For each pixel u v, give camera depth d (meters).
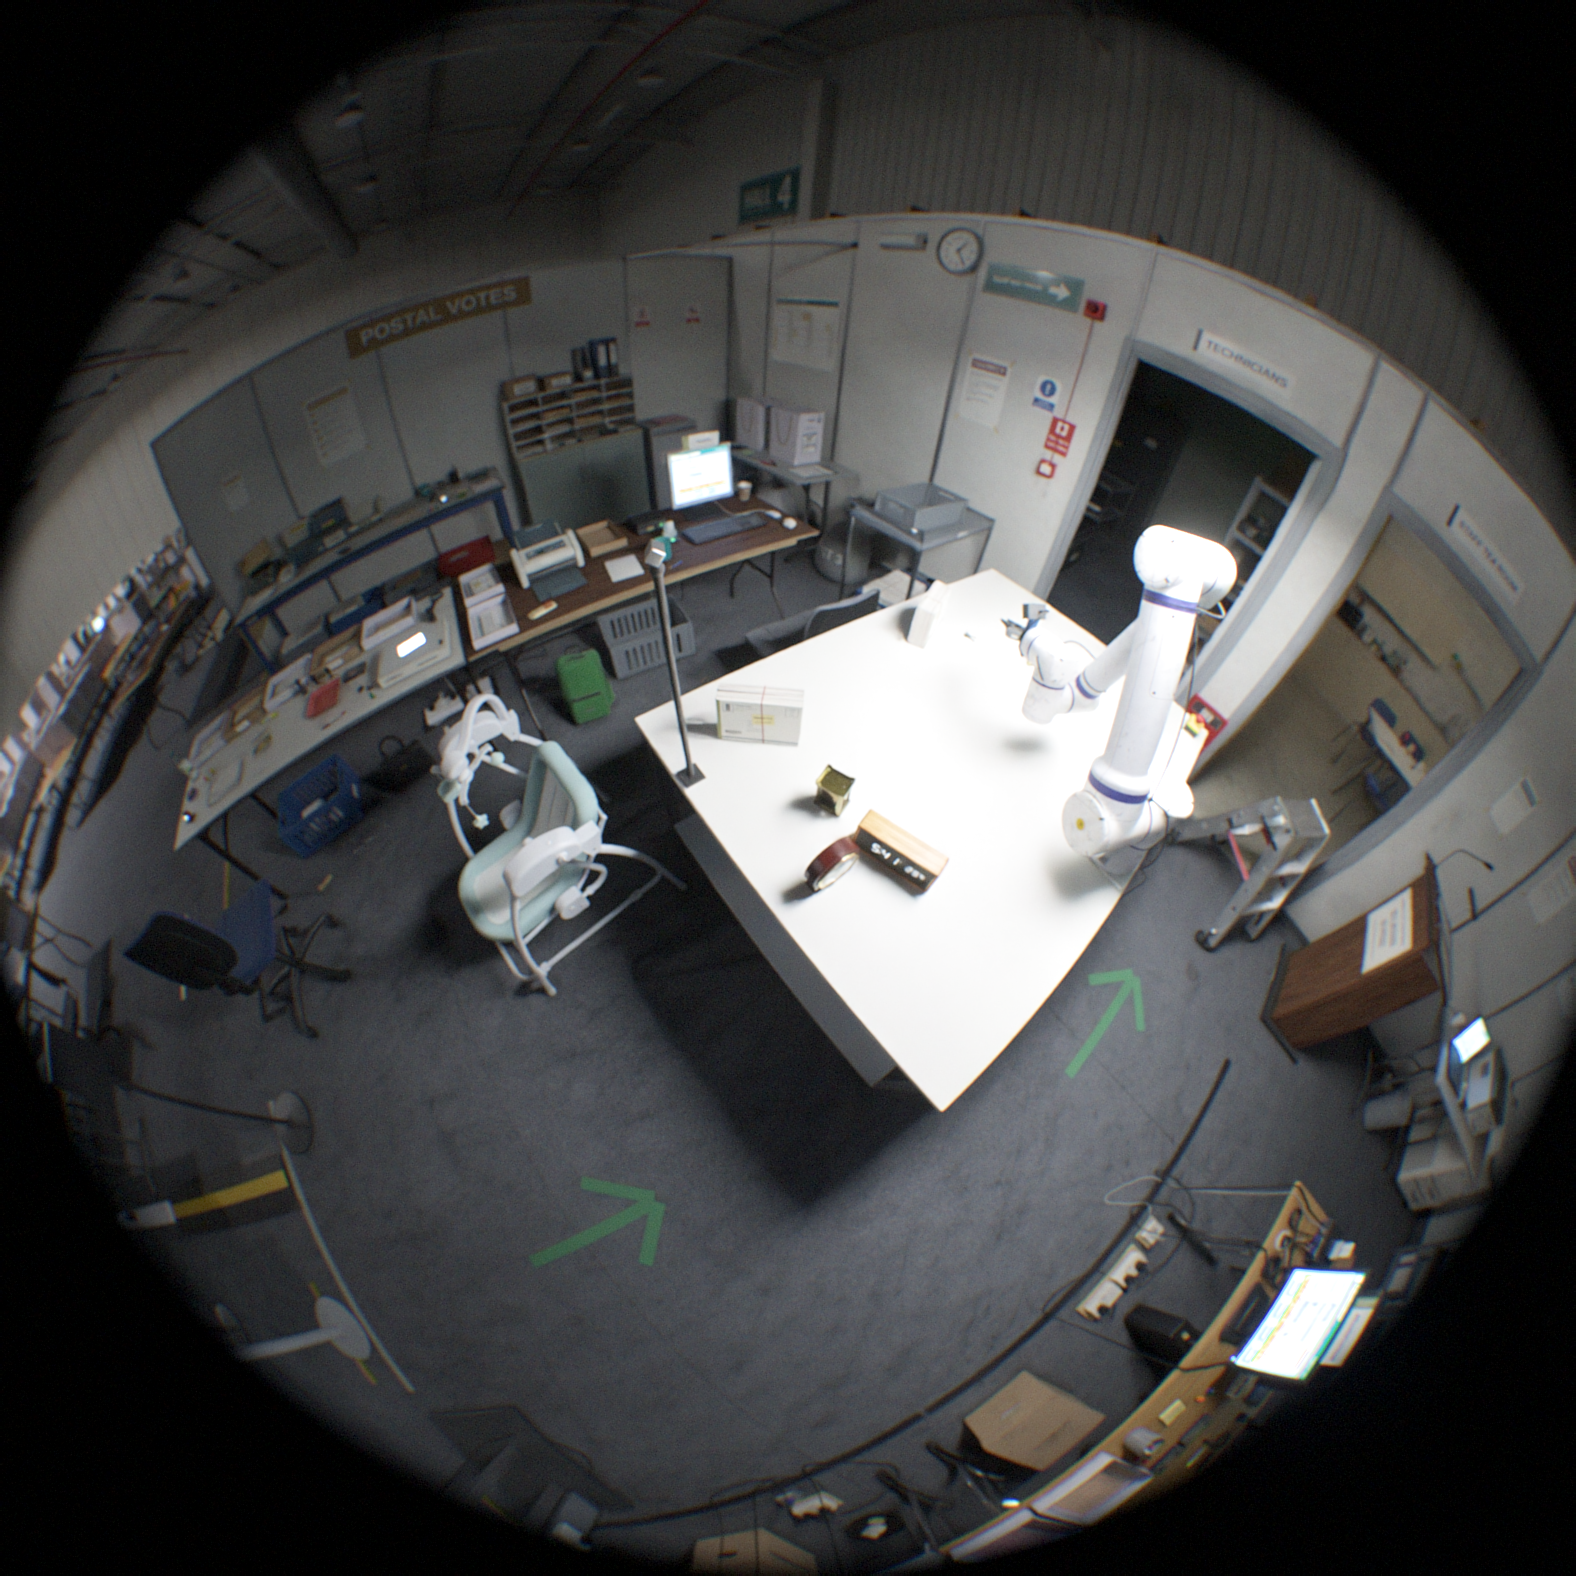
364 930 1.527
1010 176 2.998
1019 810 1.243
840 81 2.629
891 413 2.685
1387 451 0.597
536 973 1.366
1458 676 1.799
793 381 3.172
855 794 1.243
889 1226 1.094
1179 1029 1.504
